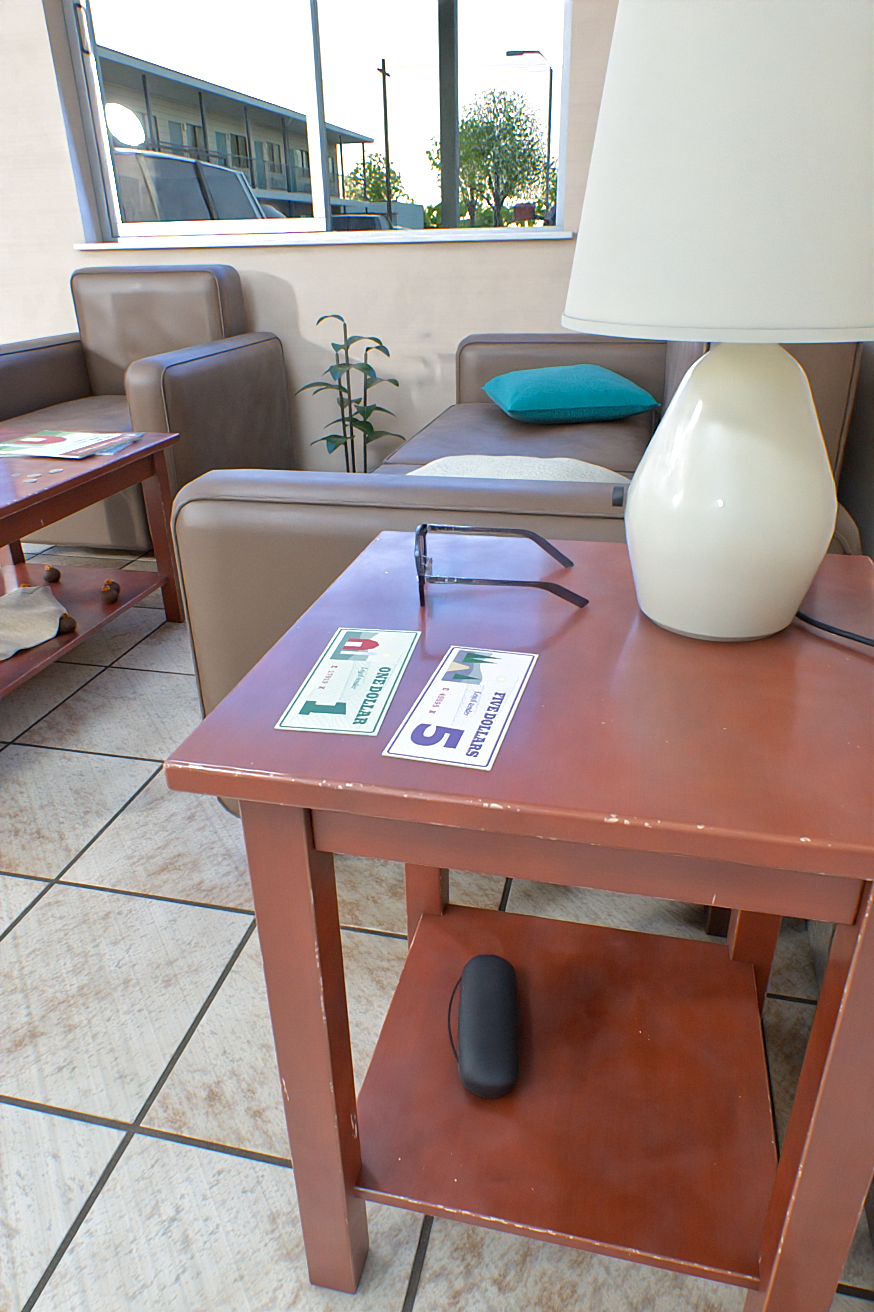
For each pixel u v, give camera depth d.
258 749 0.518
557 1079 0.823
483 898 1.233
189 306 2.648
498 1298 0.767
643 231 0.501
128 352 2.761
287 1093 0.665
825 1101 0.540
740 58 0.448
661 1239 0.690
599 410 2.108
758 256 0.469
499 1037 0.823
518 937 0.991
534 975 0.940
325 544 0.997
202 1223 0.832
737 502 0.578
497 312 2.671
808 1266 0.611
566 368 2.228
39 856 1.341
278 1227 0.827
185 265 2.656
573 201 2.492
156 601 2.293
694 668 0.601
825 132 0.445
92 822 1.418
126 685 1.856
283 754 0.512
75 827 1.406
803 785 0.472
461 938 0.992
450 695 0.572
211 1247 0.812
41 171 2.810
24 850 1.355
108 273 2.681
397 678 0.596
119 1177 0.875
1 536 1.530
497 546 0.849
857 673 0.589
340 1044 0.659
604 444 1.933
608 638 0.649
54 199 2.840
